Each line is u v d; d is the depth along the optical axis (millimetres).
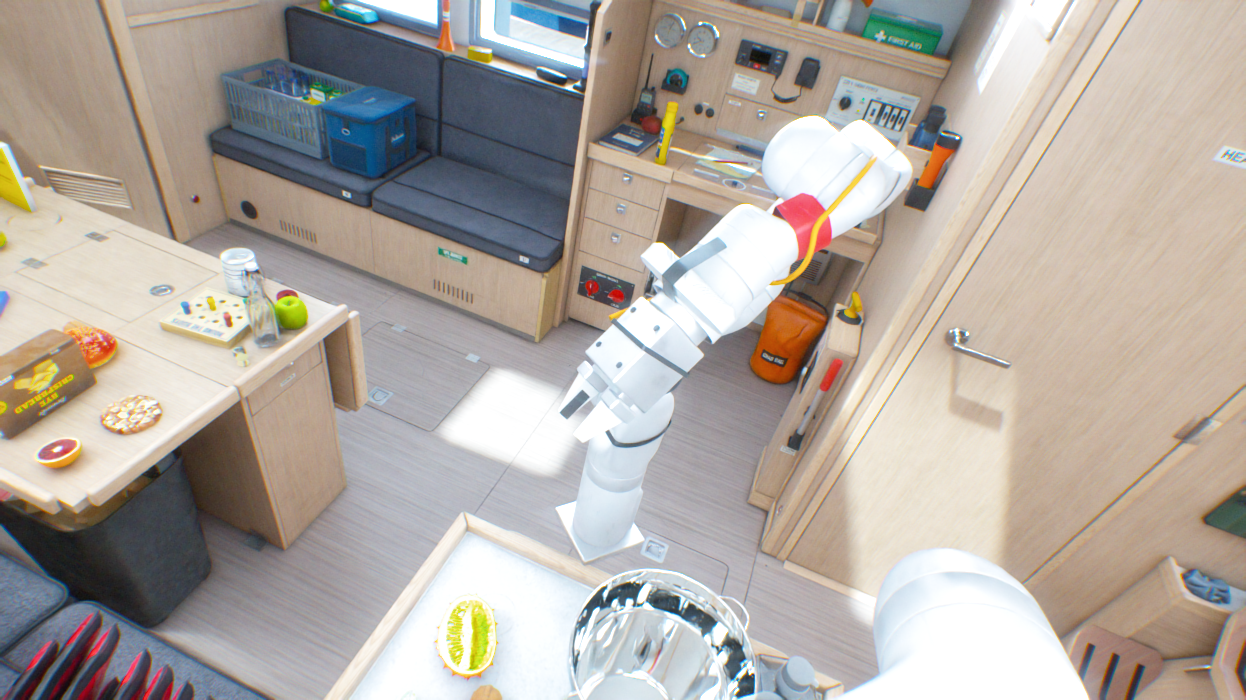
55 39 2359
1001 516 1745
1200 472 1480
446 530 2049
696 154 2557
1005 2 1730
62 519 1431
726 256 528
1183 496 1528
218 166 2941
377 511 2059
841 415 1749
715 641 785
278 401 1621
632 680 884
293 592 1816
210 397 1370
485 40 2980
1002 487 1692
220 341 1474
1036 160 1242
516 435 2404
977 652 302
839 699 337
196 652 1656
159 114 2621
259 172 2866
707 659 801
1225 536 1547
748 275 530
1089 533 1671
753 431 2637
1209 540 1568
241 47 2858
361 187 2708
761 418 2706
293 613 1772
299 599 1804
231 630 1711
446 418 2409
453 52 2918
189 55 2648
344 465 2172
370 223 2794
